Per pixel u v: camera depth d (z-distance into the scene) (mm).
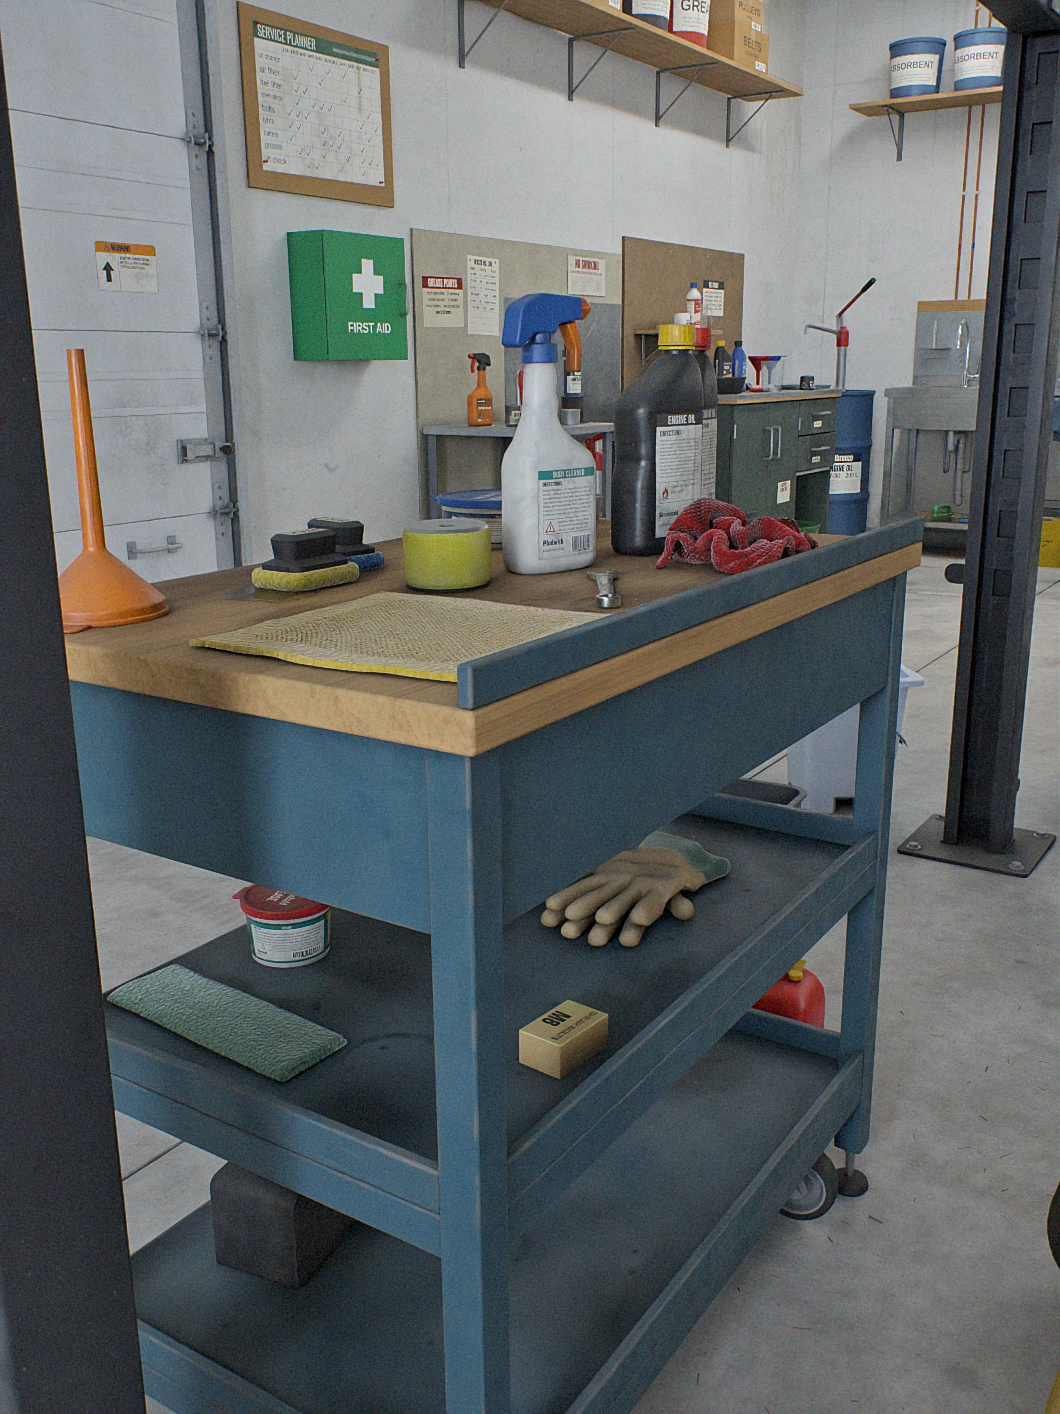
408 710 801
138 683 938
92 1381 803
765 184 7060
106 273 3548
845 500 7181
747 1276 1534
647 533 1368
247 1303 1248
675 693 1037
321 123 4205
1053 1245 1461
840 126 7234
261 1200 1255
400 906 865
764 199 7075
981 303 7017
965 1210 1650
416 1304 1245
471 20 4787
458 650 914
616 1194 1407
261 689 869
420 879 850
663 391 1345
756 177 6955
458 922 834
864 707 1521
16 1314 746
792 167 7322
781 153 7176
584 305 1257
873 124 7135
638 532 1368
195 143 3725
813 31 7199
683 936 1351
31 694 698
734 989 1228
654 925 1378
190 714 939
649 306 6141
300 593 1175
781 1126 1529
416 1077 1089
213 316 3881
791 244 7455
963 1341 1430
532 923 1385
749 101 6658
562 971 1275
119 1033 1095
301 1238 1260
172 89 3649
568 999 1219
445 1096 877
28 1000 723
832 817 1599
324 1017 1190
